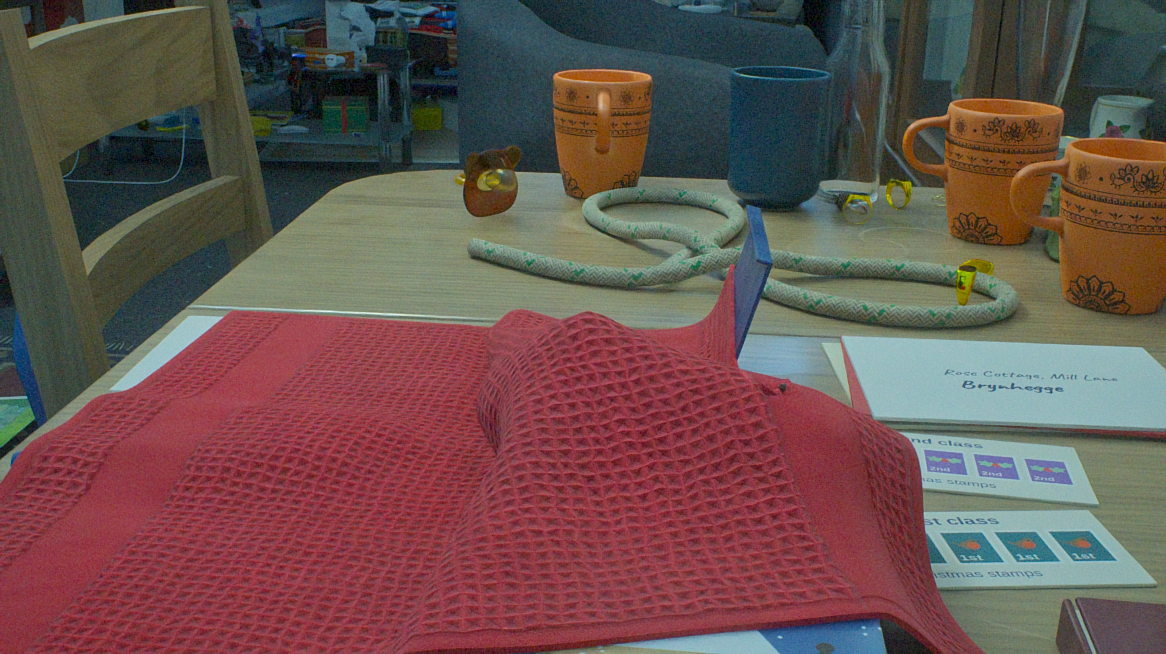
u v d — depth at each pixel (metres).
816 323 0.736
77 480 0.506
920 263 0.821
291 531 0.477
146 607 0.424
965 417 0.590
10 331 2.901
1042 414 0.596
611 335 0.478
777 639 0.356
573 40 2.266
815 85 0.964
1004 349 0.681
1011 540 0.487
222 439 0.530
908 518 0.448
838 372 0.654
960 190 0.913
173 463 0.515
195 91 1.028
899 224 0.971
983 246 0.914
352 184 1.056
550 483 0.421
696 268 0.787
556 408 0.451
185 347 0.659
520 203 1.006
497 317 0.732
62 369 0.769
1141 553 0.484
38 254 0.745
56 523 0.478
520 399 0.459
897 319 0.729
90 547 0.461
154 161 4.705
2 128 0.721
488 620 0.355
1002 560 0.472
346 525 0.483
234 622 0.417
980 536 0.490
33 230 0.740
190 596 0.431
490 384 0.502
